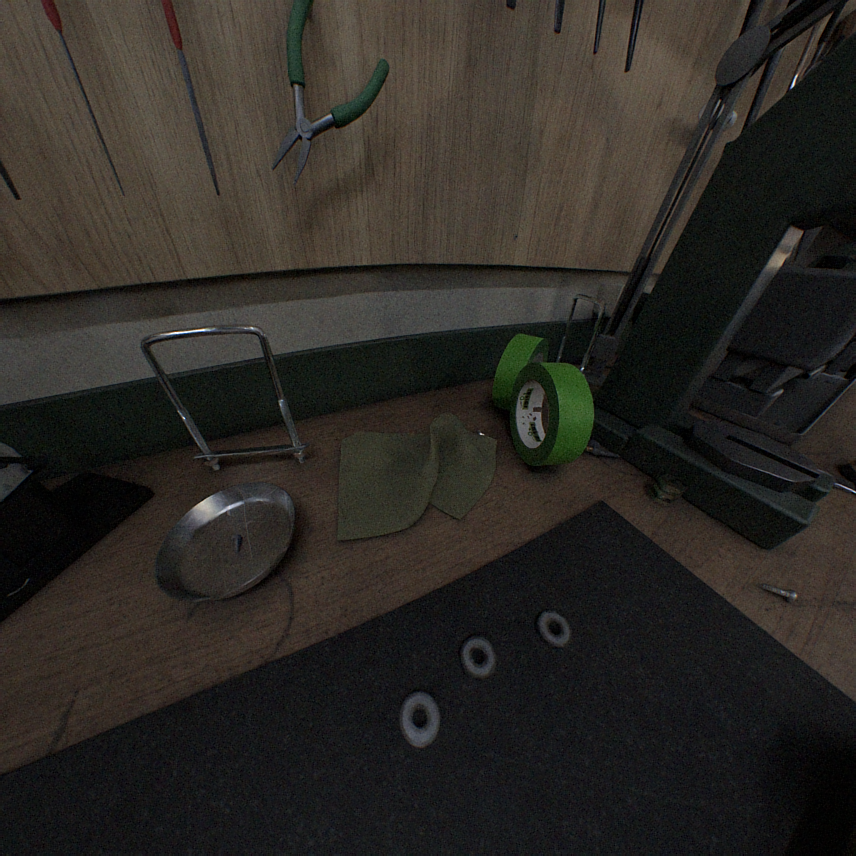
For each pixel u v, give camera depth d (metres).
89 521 0.213
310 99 0.201
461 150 0.270
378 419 0.379
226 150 0.198
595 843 0.089
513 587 0.182
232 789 0.101
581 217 0.379
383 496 0.256
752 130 0.164
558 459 0.249
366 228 0.278
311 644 0.154
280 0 0.163
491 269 0.392
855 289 0.246
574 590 0.177
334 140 0.224
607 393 0.330
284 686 0.134
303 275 0.296
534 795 0.101
